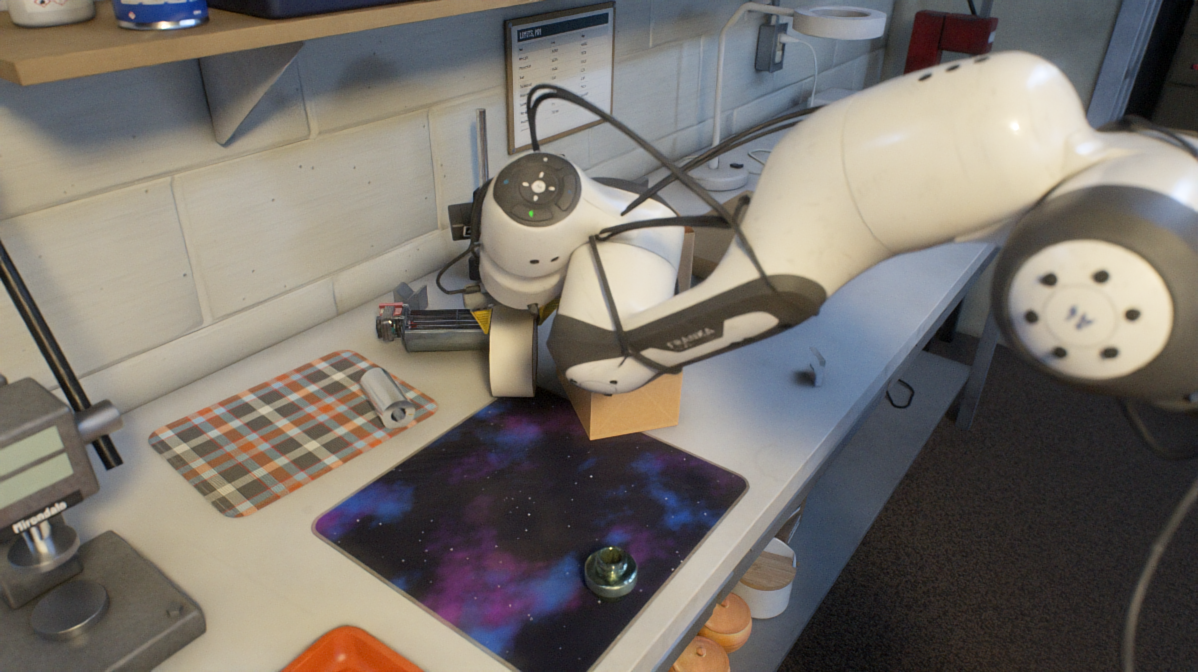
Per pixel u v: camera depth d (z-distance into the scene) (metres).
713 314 0.572
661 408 0.971
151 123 0.915
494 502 0.866
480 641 0.712
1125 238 0.362
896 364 1.176
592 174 1.634
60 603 0.689
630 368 0.654
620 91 1.622
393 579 0.771
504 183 0.653
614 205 0.674
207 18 0.728
